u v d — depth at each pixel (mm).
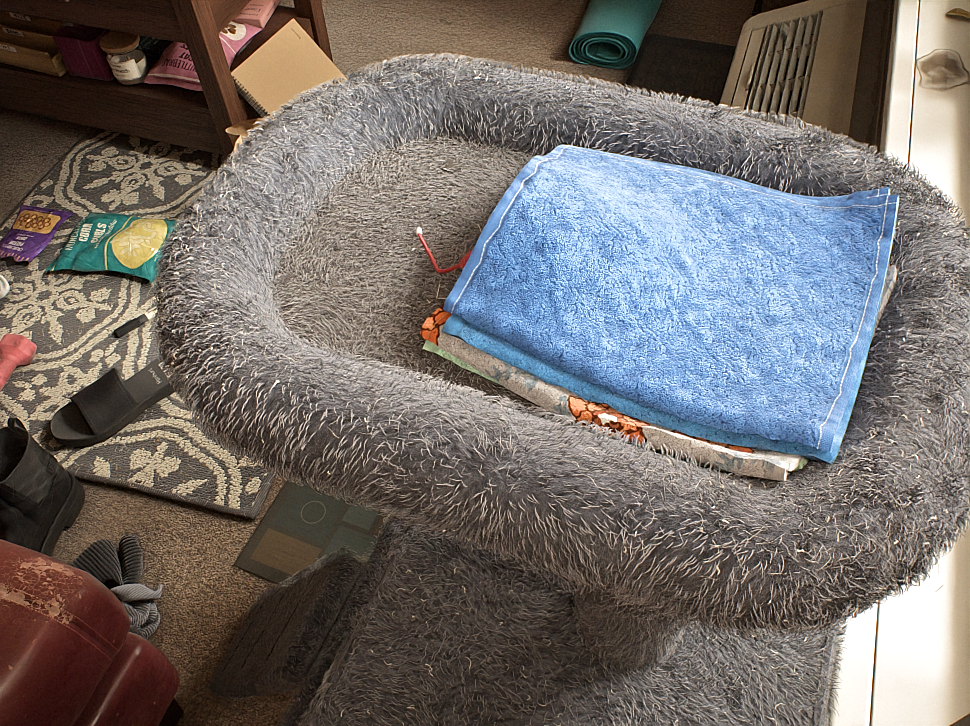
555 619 616
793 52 1485
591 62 2127
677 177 565
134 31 1668
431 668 595
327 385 460
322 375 465
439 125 645
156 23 1631
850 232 518
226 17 1672
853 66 1390
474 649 605
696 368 463
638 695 580
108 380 1451
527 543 434
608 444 430
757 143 573
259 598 1288
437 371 511
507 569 642
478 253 499
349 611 926
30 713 814
